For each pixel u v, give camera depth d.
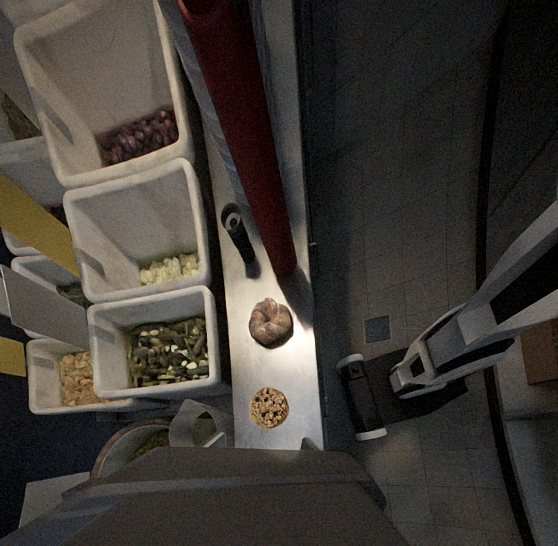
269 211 0.232
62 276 0.494
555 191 0.702
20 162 0.479
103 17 0.353
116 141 0.415
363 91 1.131
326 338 1.211
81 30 0.362
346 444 1.142
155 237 0.397
